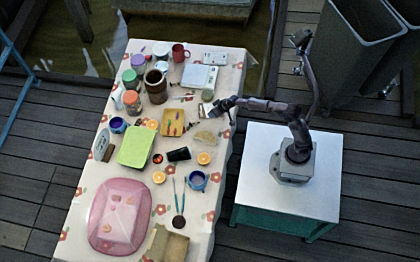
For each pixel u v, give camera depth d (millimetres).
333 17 2221
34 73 3352
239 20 3848
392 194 2479
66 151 3059
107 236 1879
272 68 3021
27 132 3214
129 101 2041
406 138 2631
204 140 1996
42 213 2850
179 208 1885
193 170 1964
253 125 2182
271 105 1549
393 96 2789
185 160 1997
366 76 2396
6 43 2928
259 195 1992
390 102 2771
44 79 3437
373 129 2702
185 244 1799
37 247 2736
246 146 2130
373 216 2439
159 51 2261
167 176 1974
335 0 2322
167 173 1981
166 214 1883
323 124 2785
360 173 2576
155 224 1706
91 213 1948
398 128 2673
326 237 2431
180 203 1896
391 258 2313
